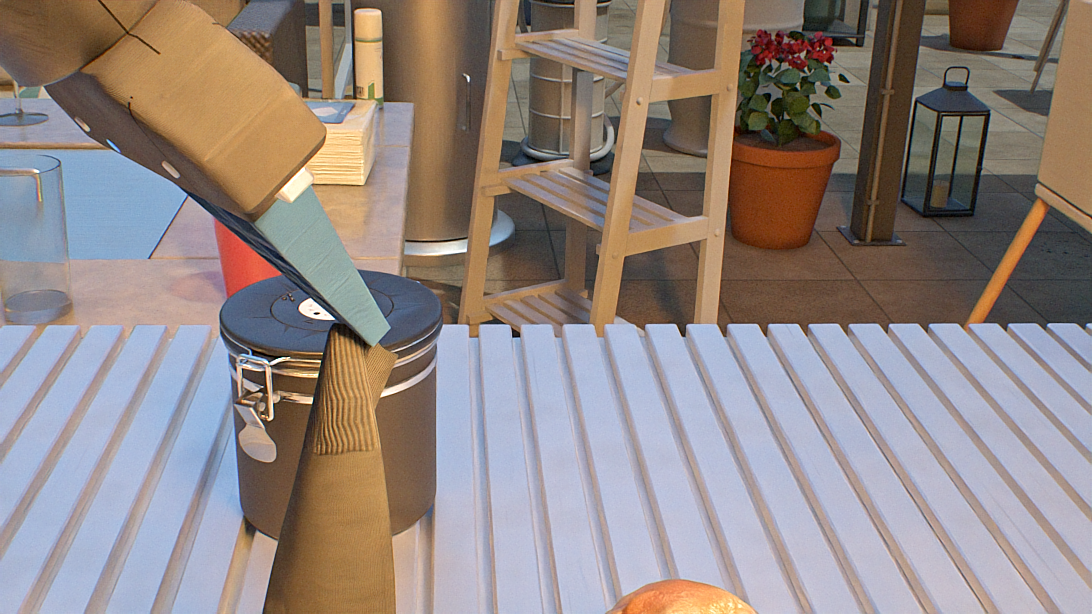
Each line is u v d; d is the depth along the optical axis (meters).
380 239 1.423
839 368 0.976
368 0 3.210
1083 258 3.591
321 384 0.438
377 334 0.431
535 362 0.969
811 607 0.689
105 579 0.701
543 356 0.979
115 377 0.923
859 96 5.452
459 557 0.721
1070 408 0.922
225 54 0.325
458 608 0.676
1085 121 2.094
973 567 0.728
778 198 3.496
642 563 0.721
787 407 0.910
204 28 0.327
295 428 0.696
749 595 0.695
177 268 1.320
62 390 0.901
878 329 1.049
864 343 1.022
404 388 0.707
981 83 5.779
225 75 0.323
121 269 1.313
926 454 0.851
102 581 0.695
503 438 0.854
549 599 0.706
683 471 0.820
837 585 0.707
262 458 0.693
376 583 0.459
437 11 3.175
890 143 3.554
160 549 0.720
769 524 0.777
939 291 3.316
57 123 1.851
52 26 0.322
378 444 0.443
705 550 0.735
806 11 6.529
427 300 0.745
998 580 0.716
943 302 3.244
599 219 2.573
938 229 3.795
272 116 0.322
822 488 0.805
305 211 0.378
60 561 0.727
